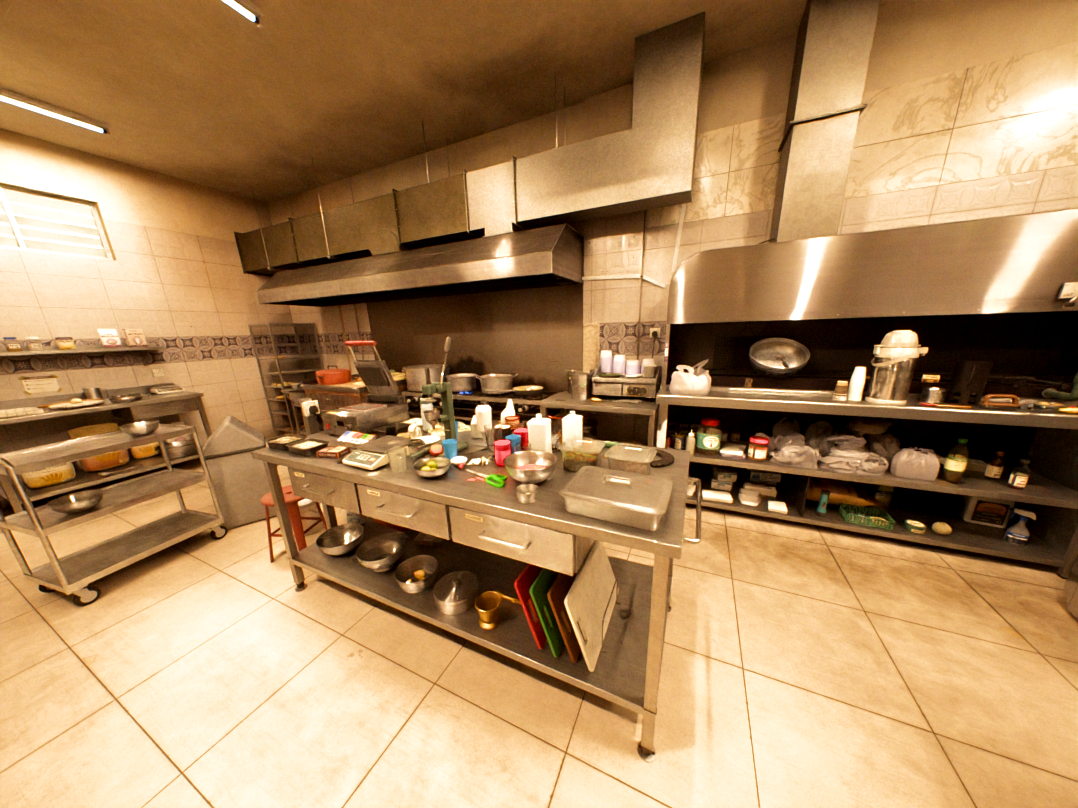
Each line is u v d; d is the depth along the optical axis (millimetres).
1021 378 2136
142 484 2327
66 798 1114
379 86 2596
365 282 3343
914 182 2173
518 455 1400
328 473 1512
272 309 4946
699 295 2443
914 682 1394
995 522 2225
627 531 977
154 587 2059
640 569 1774
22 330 3139
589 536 1012
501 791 1100
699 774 1128
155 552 2176
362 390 3477
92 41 2137
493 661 1535
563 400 3039
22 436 3187
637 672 1245
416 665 1527
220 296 4402
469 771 1153
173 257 3985
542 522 1073
